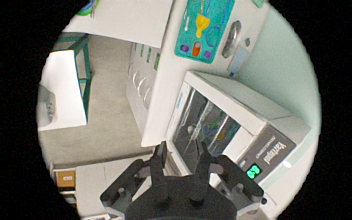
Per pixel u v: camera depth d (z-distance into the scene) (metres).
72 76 0.484
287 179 0.618
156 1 0.402
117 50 1.164
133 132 1.874
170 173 1.919
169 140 0.797
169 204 0.086
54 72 0.435
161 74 0.587
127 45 1.181
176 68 0.606
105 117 1.512
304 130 0.395
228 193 0.443
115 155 1.969
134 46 1.023
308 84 0.530
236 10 0.561
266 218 2.467
